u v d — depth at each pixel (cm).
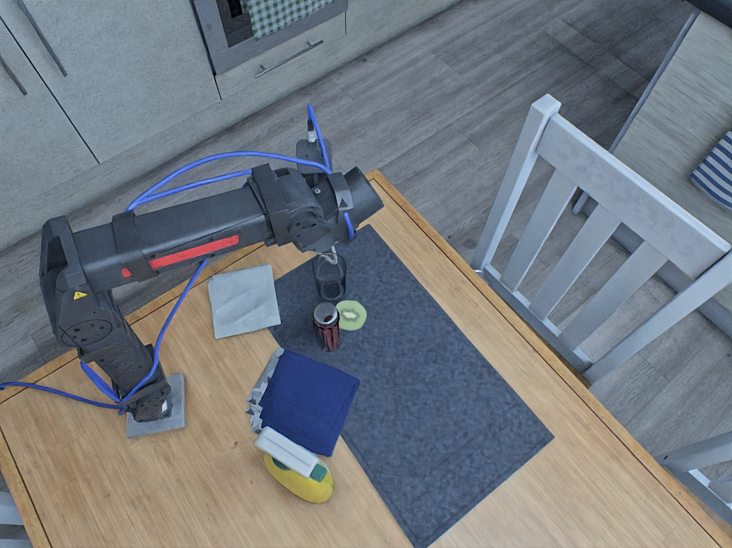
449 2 252.4
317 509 83.1
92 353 62.3
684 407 166.6
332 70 233.7
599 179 89.6
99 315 54.7
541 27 248.8
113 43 161.5
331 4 202.3
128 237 52.9
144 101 182.8
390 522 82.4
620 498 84.4
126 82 173.4
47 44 145.7
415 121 220.6
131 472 85.3
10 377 168.4
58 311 51.9
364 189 64.5
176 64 180.6
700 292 84.4
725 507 112.0
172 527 81.7
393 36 243.8
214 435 88.2
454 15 252.0
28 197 180.3
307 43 210.9
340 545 80.8
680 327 179.2
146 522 82.0
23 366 170.1
